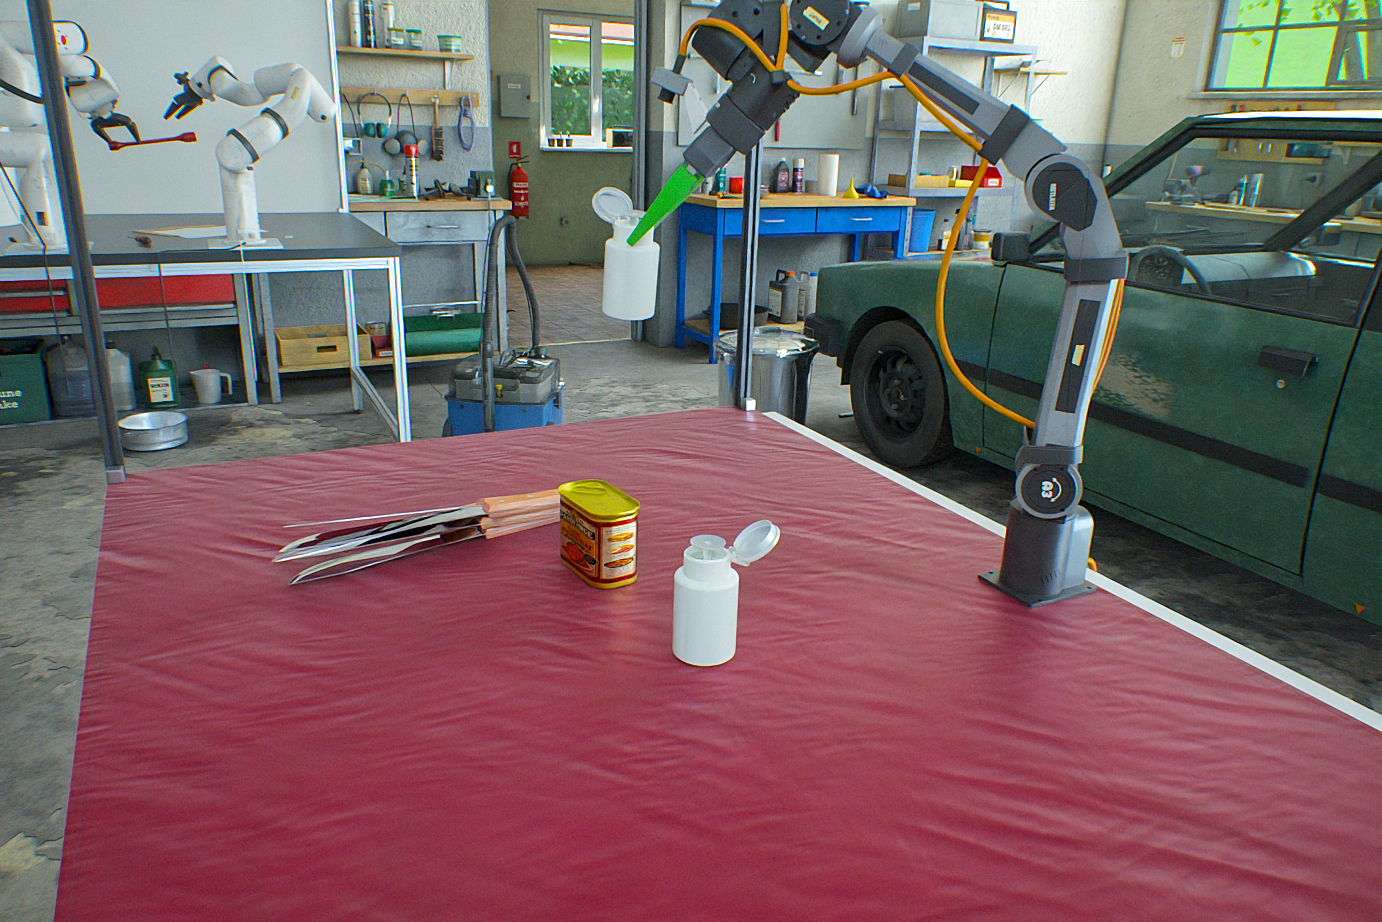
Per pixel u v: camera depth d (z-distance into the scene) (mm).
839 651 904
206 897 599
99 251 2881
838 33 911
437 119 4923
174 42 3758
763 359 3776
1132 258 3195
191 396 4580
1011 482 3865
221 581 996
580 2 8542
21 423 4119
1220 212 5822
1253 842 677
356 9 4573
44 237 2819
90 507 3330
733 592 860
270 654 866
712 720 793
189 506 1178
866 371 4065
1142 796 720
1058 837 675
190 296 4271
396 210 4519
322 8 3942
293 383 4898
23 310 4001
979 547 1140
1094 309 924
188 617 924
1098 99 7017
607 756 744
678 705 812
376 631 911
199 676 829
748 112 955
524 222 8884
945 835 673
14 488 3469
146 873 616
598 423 1551
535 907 600
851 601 1000
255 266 3042
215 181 3957
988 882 632
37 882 1732
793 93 955
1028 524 999
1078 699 840
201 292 4286
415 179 4811
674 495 1265
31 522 3196
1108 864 652
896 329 3846
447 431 3832
